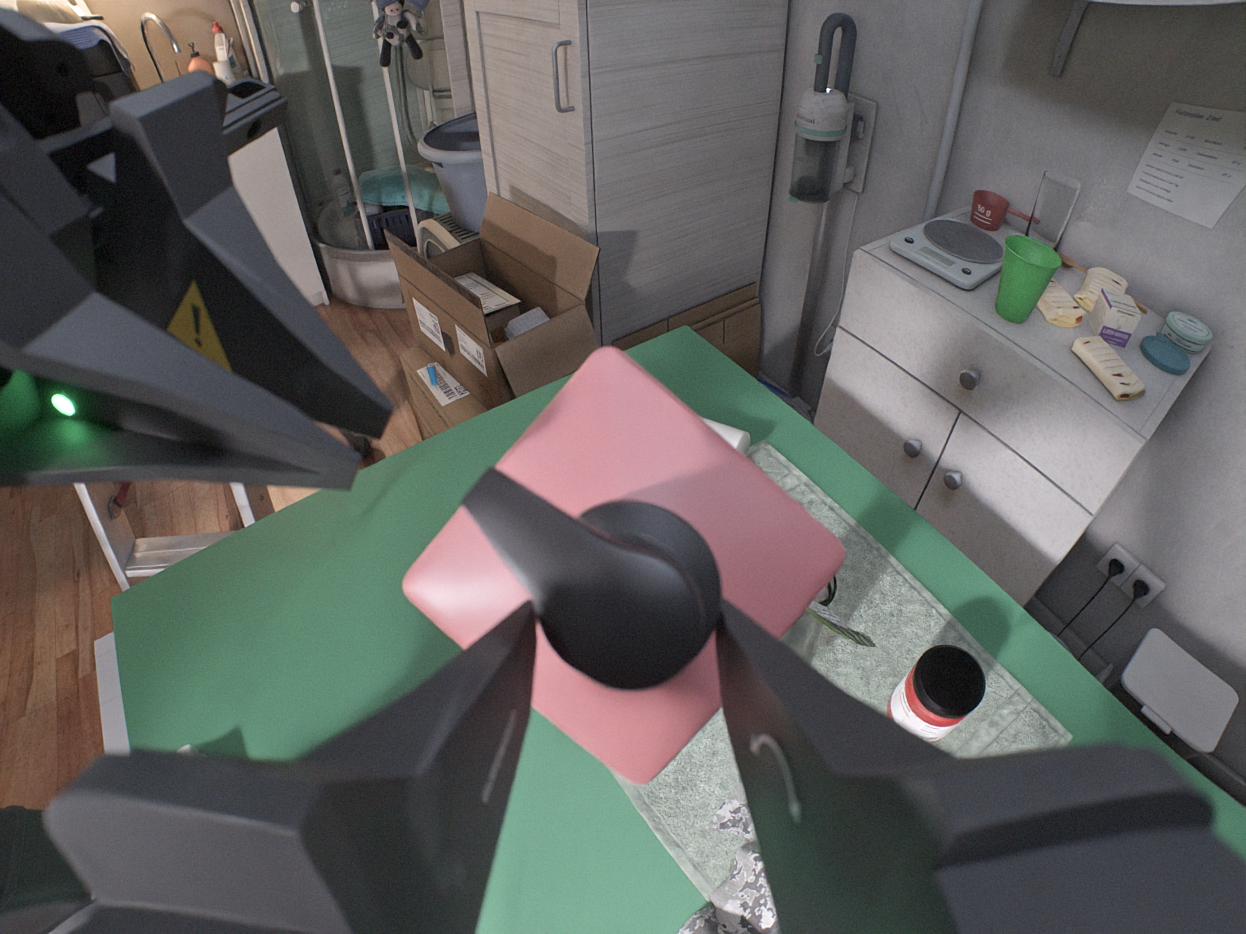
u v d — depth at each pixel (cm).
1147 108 71.9
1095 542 112.1
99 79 147.8
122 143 9.1
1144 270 82.7
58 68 9.2
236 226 10.8
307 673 57.0
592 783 50.5
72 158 9.5
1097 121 78.2
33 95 9.3
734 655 10.4
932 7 90.6
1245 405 77.0
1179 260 77.2
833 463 74.3
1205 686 87.6
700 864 45.2
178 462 10.4
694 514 14.2
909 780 5.1
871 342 96.0
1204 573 91.8
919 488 100.4
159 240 10.5
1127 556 104.9
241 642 58.9
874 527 67.8
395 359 203.8
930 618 59.4
